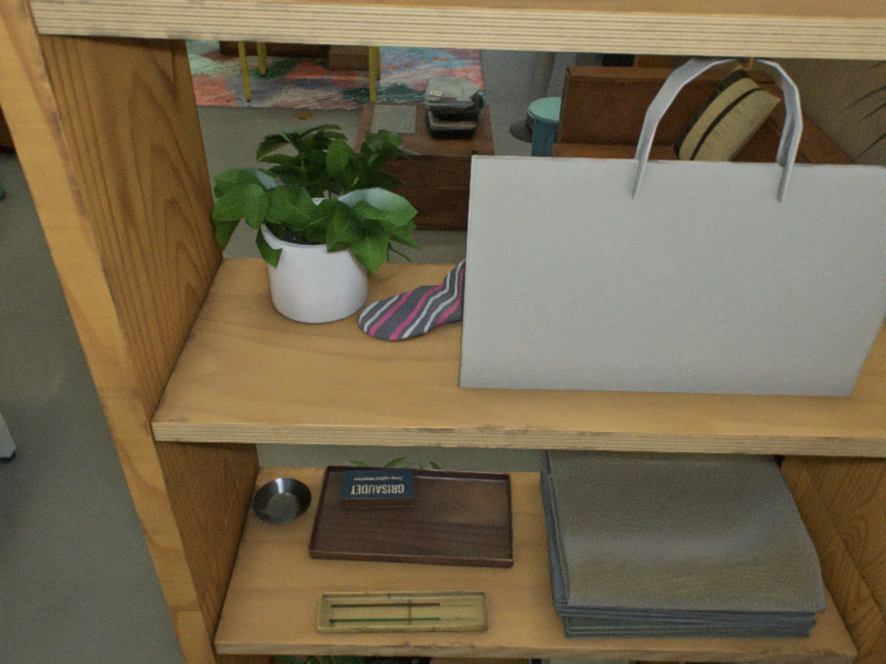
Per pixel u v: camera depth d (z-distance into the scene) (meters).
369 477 1.198
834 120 2.906
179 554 0.877
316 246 0.828
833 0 0.561
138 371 0.724
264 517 1.145
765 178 0.667
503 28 0.526
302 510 1.159
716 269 0.719
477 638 1.014
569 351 0.779
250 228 3.452
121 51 0.669
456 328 0.893
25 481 2.234
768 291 0.734
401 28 0.526
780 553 0.969
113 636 1.855
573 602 0.952
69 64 0.576
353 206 0.782
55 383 2.577
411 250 3.342
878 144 2.615
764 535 0.999
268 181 0.801
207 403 0.778
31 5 0.518
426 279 0.975
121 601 1.931
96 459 2.310
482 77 5.167
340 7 0.518
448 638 1.012
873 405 0.807
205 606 0.965
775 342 0.772
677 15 0.522
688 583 0.949
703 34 0.529
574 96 3.253
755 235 0.698
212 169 3.923
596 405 0.794
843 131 2.840
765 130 2.932
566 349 0.777
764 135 2.937
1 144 3.949
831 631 1.039
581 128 3.336
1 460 2.296
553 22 0.524
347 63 5.169
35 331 2.801
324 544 1.122
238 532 1.123
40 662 1.799
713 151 2.954
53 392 2.541
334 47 5.239
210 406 0.775
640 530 1.035
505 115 4.644
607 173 0.664
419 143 3.360
